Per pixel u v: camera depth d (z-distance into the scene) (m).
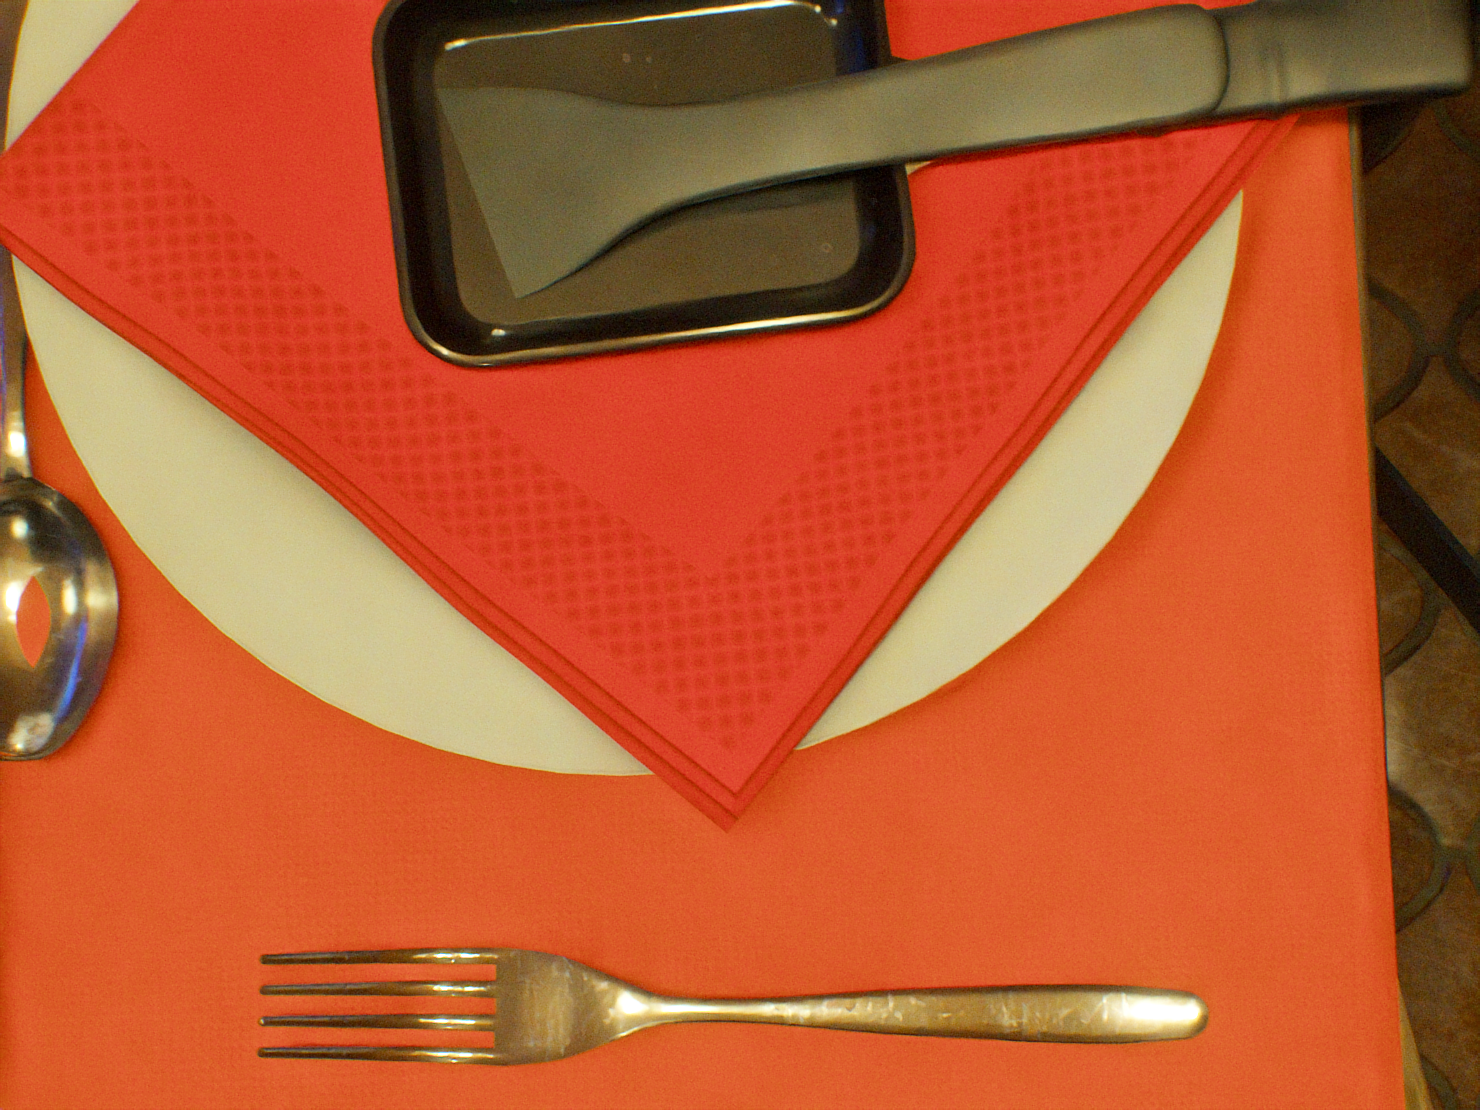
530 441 0.670
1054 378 0.660
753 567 0.660
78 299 0.660
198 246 0.667
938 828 0.674
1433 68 0.648
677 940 0.671
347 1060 0.669
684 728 0.649
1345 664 0.677
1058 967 0.671
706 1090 0.668
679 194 0.664
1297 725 0.675
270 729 0.676
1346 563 0.679
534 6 0.676
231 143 0.672
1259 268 0.685
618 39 0.679
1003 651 0.677
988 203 0.672
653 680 0.652
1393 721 1.446
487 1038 0.670
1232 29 0.653
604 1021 0.660
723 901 0.672
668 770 0.648
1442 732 1.445
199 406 0.664
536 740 0.653
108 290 0.661
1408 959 1.434
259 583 0.657
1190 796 0.674
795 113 0.659
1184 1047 0.669
